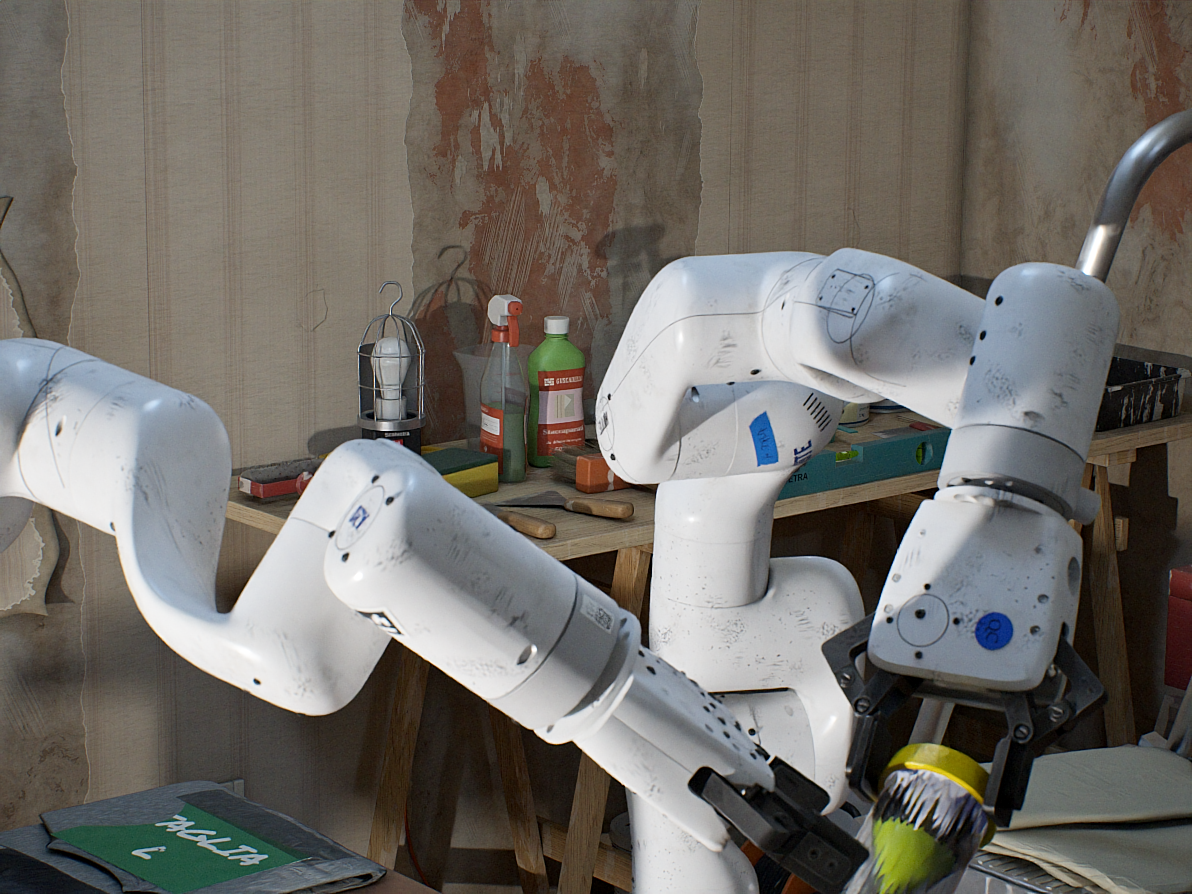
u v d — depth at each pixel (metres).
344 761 4.358
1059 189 4.836
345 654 1.441
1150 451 4.759
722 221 4.658
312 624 1.434
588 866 3.940
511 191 4.377
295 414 4.196
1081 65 4.766
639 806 2.169
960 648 1.566
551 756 4.619
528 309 4.436
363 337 4.081
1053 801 2.397
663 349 1.904
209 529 1.563
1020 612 1.561
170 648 4.128
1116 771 2.472
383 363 4.076
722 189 4.647
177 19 3.964
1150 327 4.726
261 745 4.257
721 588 2.100
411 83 4.228
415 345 4.127
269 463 4.182
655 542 2.124
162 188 3.993
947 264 5.005
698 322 1.888
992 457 1.587
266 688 1.446
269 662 1.434
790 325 1.756
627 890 4.307
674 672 1.474
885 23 4.814
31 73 3.838
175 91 3.980
